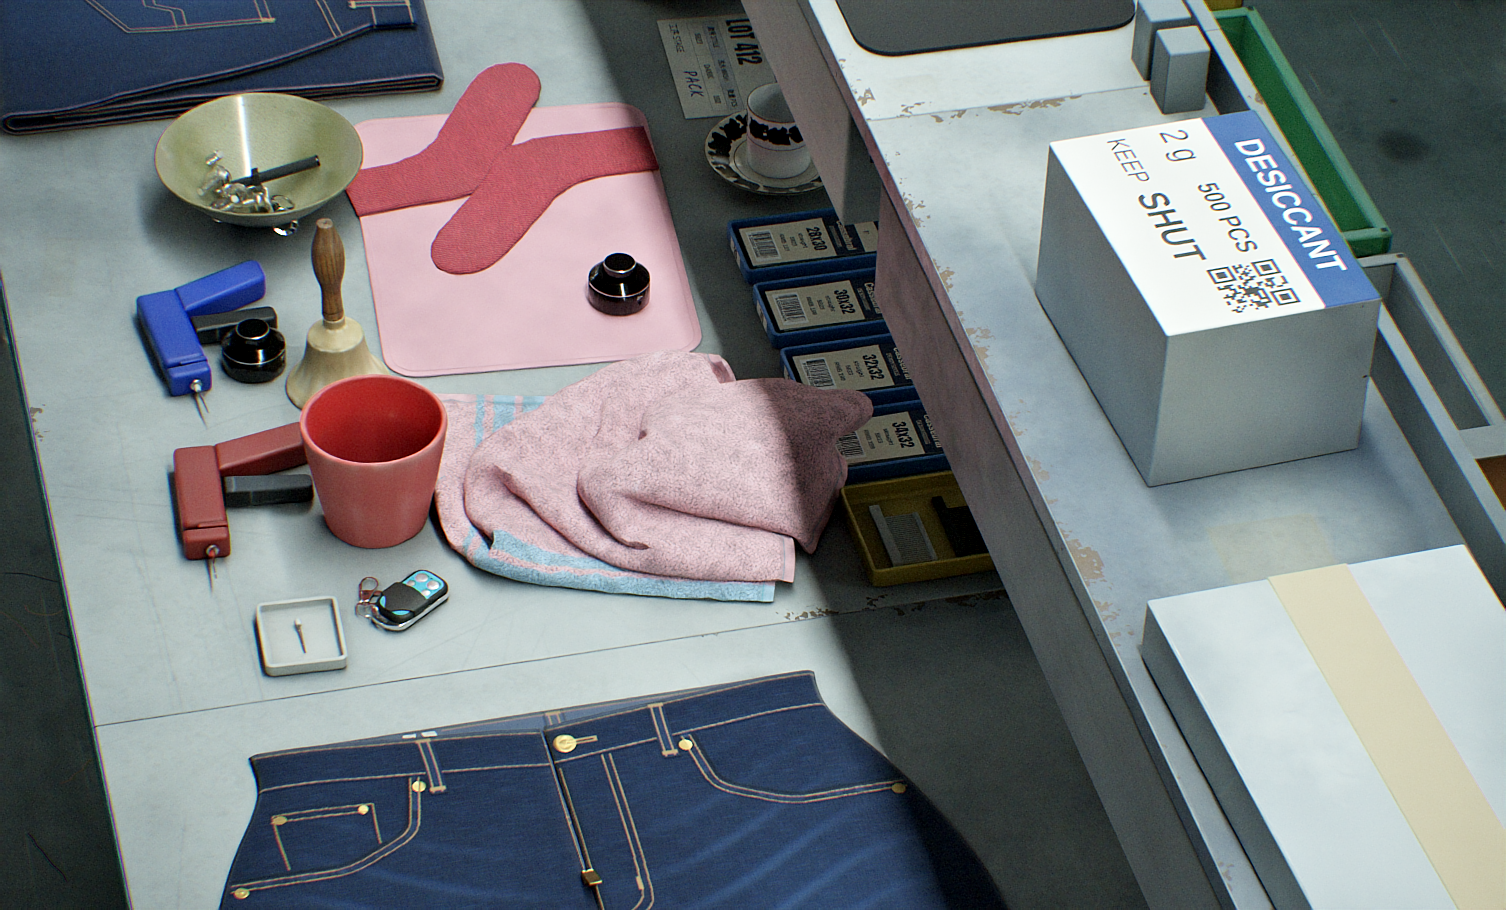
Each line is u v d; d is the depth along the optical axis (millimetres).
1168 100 2929
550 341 3440
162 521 3261
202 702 3112
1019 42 2996
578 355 3428
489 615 3194
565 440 3307
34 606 4364
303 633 3167
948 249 2813
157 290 3475
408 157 3615
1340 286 2601
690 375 3361
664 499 3220
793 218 3560
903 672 3163
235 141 3582
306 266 3506
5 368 4650
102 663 3139
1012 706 3139
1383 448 2674
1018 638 3195
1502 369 4743
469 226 3545
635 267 3463
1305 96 4082
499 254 3519
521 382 3402
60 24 3701
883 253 2921
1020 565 2697
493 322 3456
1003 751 3103
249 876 2976
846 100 2962
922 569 3230
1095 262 2658
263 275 3461
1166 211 2652
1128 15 3020
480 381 3401
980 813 3054
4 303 3458
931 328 2827
